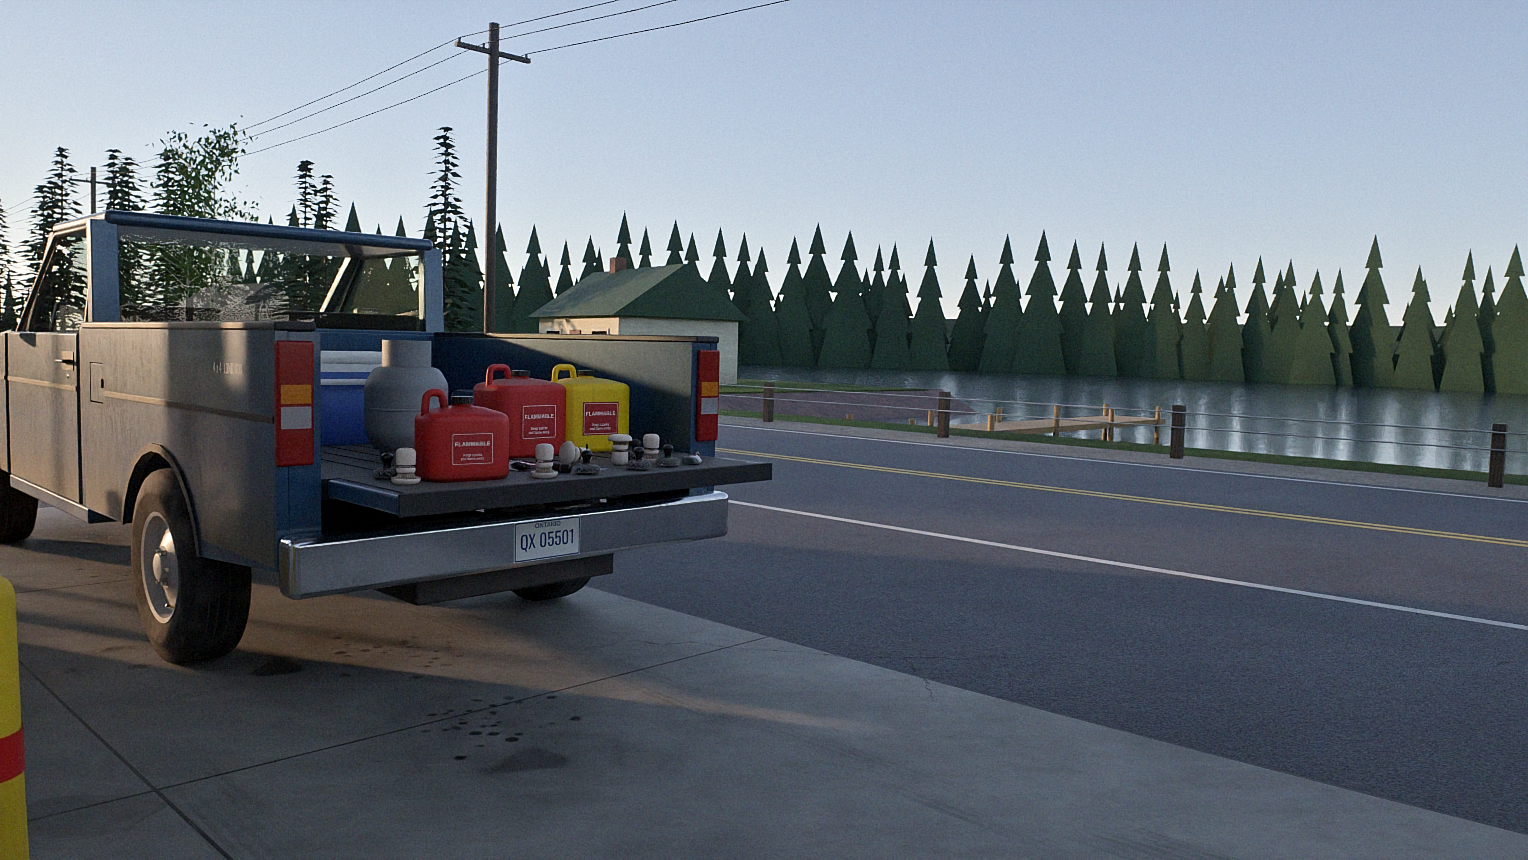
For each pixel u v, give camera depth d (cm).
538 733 361.2
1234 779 334.8
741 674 434.6
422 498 321.6
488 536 384.6
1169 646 491.9
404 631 482.5
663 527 446.3
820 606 554.4
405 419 398.1
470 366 586.4
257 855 266.9
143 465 436.7
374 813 294.5
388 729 359.6
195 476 387.1
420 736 354.3
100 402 471.8
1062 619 539.0
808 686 421.3
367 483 339.3
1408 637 514.8
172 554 414.6
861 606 556.8
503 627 495.2
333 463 393.7
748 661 453.0
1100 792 323.5
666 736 362.4
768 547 716.0
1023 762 346.8
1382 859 279.9
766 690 414.9
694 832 290.3
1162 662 465.4
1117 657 472.1
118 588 542.3
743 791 318.7
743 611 539.4
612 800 309.4
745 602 558.8
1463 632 525.9
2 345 596.2
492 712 380.3
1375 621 546.5
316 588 338.8
